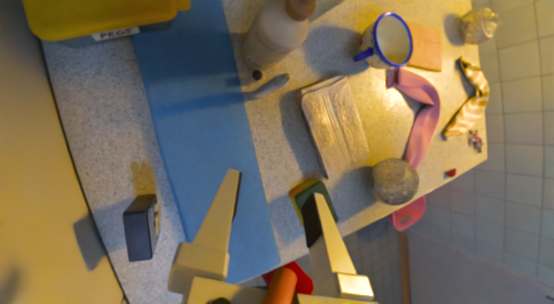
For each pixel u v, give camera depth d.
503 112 0.959
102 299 0.276
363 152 0.453
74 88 0.293
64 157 0.286
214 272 0.079
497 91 0.960
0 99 0.191
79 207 0.291
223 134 0.367
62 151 0.284
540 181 0.877
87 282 0.256
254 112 0.392
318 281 0.110
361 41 0.424
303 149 0.430
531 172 0.903
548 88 0.784
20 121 0.214
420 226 1.592
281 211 0.423
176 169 0.343
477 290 1.341
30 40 0.257
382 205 0.516
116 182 0.322
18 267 0.166
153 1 0.265
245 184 0.385
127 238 0.254
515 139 0.937
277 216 0.421
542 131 0.835
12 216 0.176
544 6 0.726
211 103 0.357
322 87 0.409
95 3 0.242
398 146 0.521
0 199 0.168
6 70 0.206
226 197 0.115
